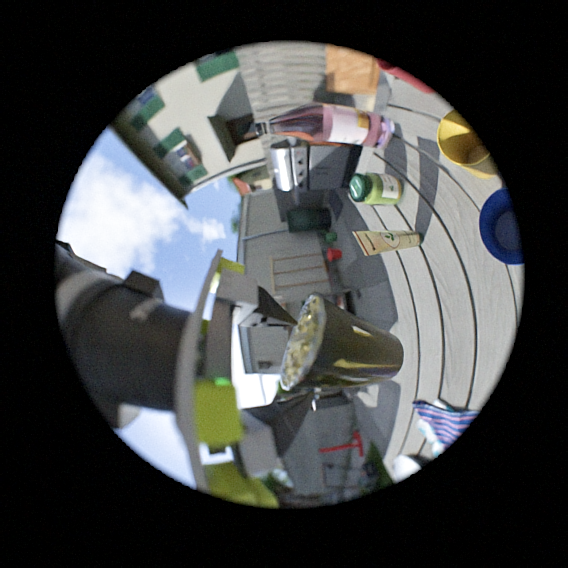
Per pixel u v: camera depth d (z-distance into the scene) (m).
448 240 0.092
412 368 0.158
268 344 2.370
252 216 3.464
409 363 0.174
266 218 3.361
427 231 0.135
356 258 1.707
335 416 1.478
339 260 2.480
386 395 0.768
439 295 0.122
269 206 3.512
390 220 0.238
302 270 2.770
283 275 2.786
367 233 0.181
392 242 0.158
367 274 1.452
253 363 2.259
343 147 0.763
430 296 0.145
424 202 0.120
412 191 0.137
